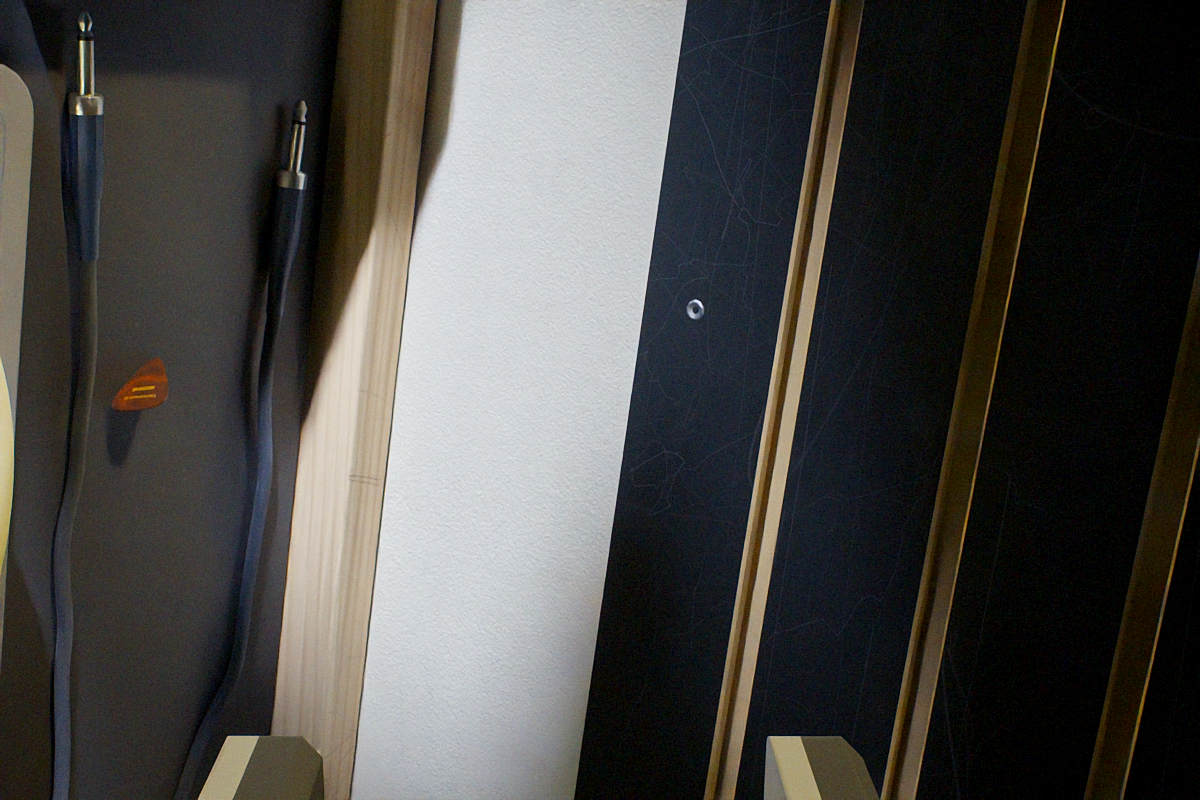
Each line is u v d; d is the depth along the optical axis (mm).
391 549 839
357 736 866
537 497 786
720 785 741
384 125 775
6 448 634
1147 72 594
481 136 781
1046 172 617
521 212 773
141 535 753
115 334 715
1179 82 588
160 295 730
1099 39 602
